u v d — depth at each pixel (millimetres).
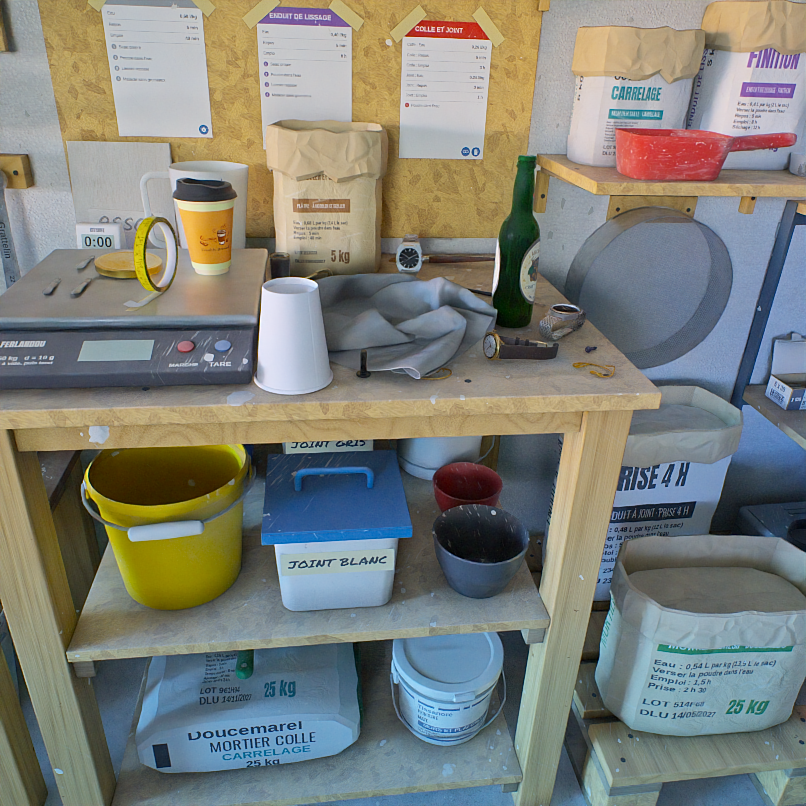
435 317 868
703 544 1191
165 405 730
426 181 1230
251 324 807
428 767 1134
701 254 1375
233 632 929
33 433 755
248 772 1116
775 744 1144
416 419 808
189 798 1074
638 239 1344
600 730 1156
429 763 1140
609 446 848
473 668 1133
